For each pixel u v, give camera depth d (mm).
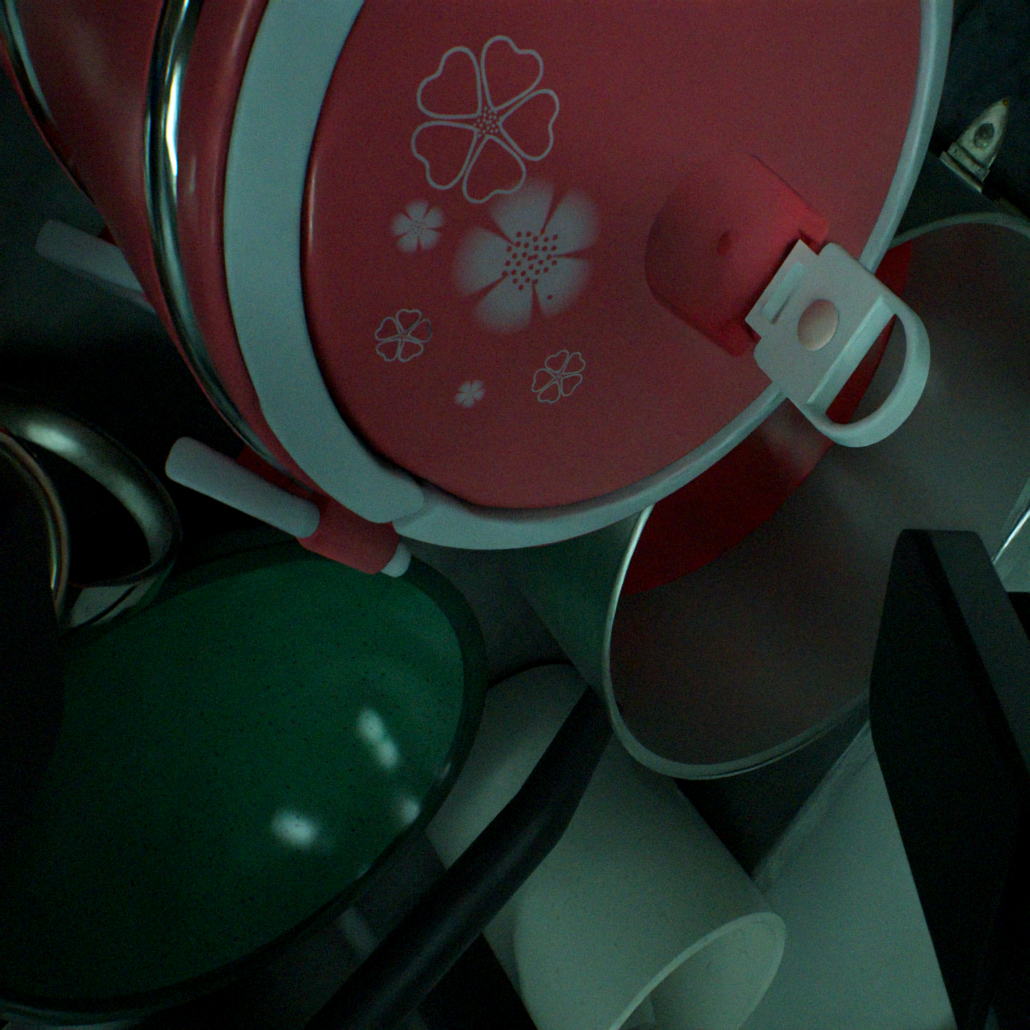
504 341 231
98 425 379
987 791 102
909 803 121
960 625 112
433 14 191
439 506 247
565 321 237
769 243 276
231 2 180
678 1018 575
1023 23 511
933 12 261
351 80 189
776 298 277
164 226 199
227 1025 484
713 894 513
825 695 524
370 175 198
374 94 192
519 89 205
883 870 610
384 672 477
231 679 459
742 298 280
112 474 357
